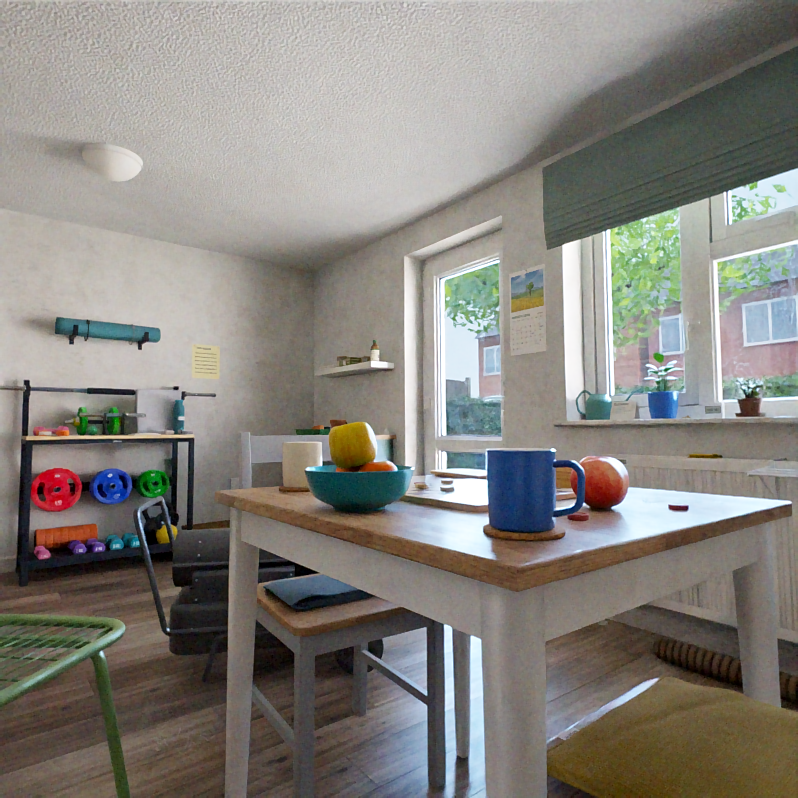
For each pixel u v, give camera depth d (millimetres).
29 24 1909
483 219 3197
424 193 3253
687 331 2385
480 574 521
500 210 3093
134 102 2351
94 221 3672
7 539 3398
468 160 2860
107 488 3548
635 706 730
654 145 2306
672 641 2013
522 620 525
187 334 4126
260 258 4461
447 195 3282
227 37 1966
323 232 3882
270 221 3676
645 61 2108
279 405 4558
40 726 1611
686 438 2240
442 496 910
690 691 760
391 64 2111
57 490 3352
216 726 1596
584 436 2616
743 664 908
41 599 2824
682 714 690
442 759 1329
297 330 4697
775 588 1861
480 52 2048
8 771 1402
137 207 3443
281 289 4624
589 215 2547
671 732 648
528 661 527
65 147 2722
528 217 2931
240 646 1071
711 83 2213
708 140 2135
